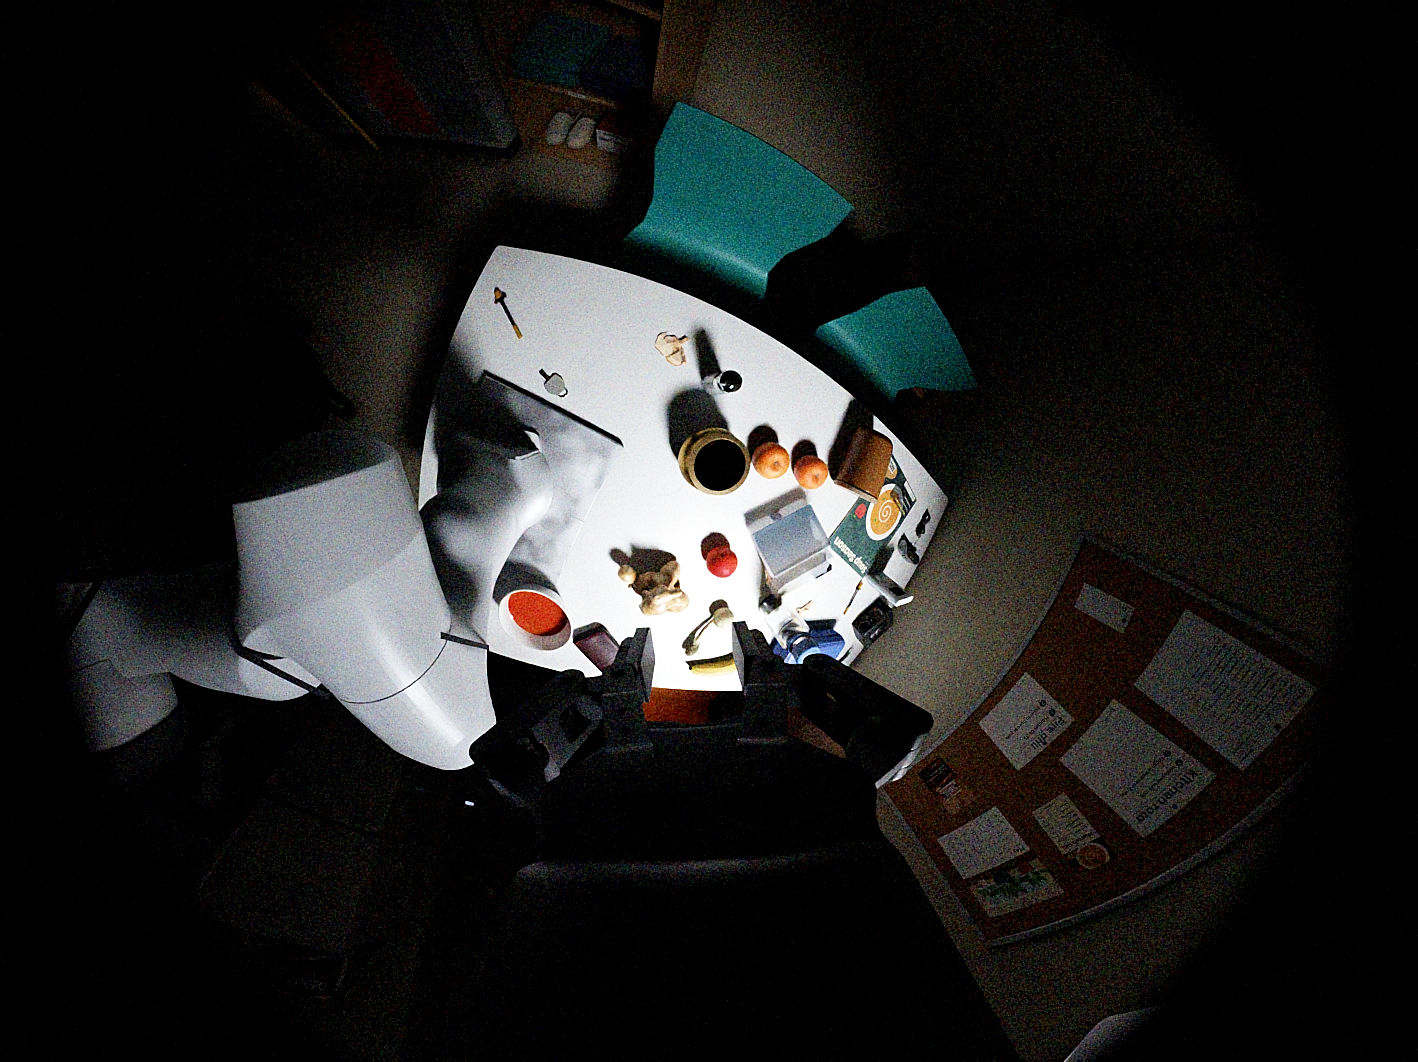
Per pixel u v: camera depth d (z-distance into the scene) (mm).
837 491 575
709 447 451
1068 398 310
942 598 701
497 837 888
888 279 899
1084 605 253
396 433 691
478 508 200
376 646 60
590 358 352
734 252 488
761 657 106
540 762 54
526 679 1447
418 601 91
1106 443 219
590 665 587
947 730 497
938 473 807
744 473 419
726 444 454
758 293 582
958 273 595
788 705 97
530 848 950
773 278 920
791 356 431
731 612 591
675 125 134
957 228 386
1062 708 222
